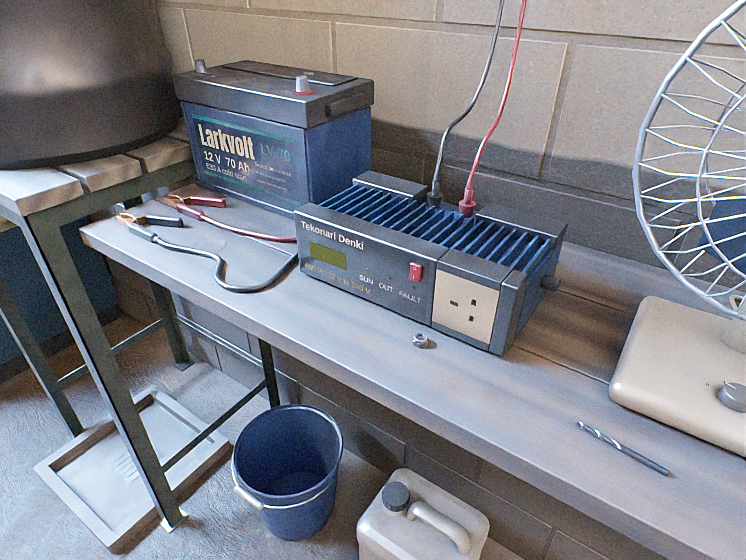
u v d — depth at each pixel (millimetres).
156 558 1224
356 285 600
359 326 570
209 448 1444
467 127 750
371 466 1446
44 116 780
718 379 460
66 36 747
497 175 763
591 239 721
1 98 743
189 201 839
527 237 572
